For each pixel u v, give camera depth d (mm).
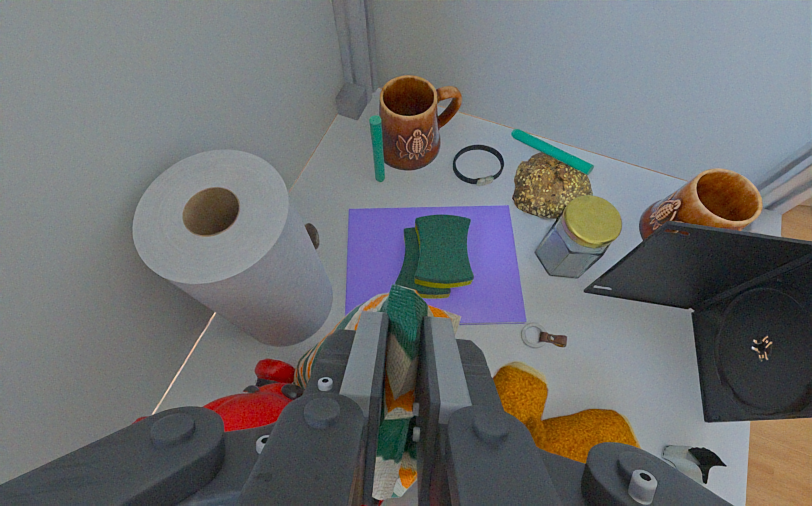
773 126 489
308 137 605
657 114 535
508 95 602
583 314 526
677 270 444
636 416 475
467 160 628
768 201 535
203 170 346
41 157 268
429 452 69
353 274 542
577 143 628
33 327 304
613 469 54
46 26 245
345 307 524
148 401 466
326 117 637
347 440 55
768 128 494
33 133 259
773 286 405
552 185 564
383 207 595
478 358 89
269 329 436
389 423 99
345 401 63
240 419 258
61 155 280
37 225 281
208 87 384
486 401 74
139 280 388
